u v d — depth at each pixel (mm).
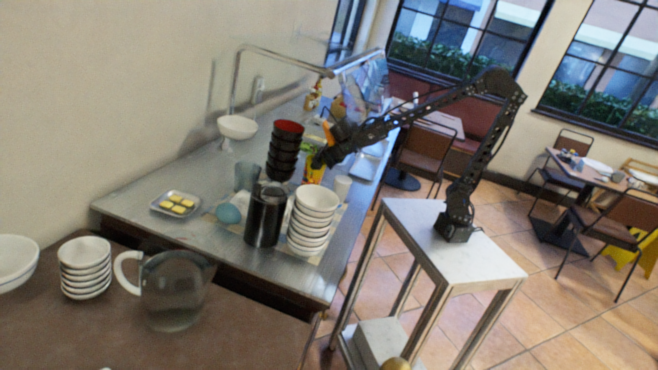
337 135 1173
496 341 2094
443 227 1249
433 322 1125
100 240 796
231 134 1216
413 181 3733
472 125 4113
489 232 3237
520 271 1187
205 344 765
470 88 1054
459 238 1228
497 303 1243
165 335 760
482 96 4014
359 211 1287
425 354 1882
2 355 652
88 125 878
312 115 2091
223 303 867
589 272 3071
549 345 2179
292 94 2253
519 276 1159
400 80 4155
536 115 3988
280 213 945
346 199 1339
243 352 771
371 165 1677
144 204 1019
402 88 4179
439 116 3535
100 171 965
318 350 1740
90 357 685
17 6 648
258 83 1666
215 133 1489
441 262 1116
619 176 2996
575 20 3574
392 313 1802
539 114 3977
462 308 2265
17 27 659
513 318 2307
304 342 831
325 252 1038
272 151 1227
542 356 2086
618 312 2667
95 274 753
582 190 3286
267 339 813
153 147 1140
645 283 3155
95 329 734
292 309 923
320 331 1838
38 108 747
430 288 2354
